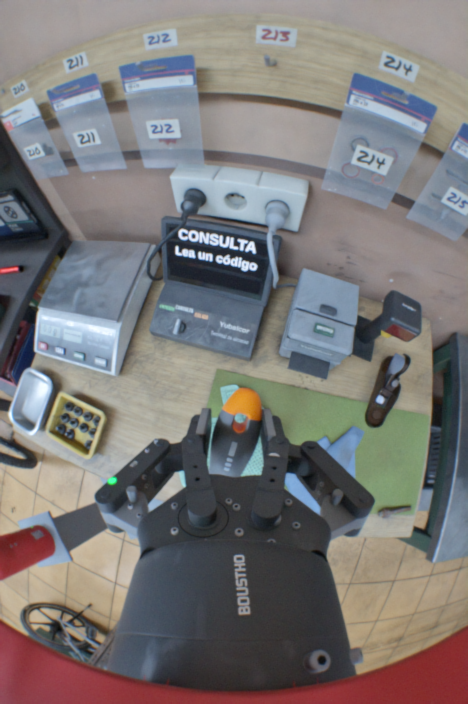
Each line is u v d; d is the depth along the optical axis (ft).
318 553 0.257
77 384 1.695
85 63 0.525
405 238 1.270
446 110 0.469
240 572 0.166
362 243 1.446
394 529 1.347
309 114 0.791
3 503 3.696
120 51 0.504
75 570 3.372
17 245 1.868
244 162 1.136
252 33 0.441
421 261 1.378
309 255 1.711
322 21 0.333
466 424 1.572
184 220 1.197
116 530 0.330
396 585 3.240
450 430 1.676
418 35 0.245
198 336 1.693
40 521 1.418
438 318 1.843
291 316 1.521
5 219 1.675
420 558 3.408
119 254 1.735
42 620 2.676
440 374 2.848
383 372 1.707
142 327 1.839
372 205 1.156
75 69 0.543
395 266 1.519
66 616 2.868
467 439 1.530
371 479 1.474
